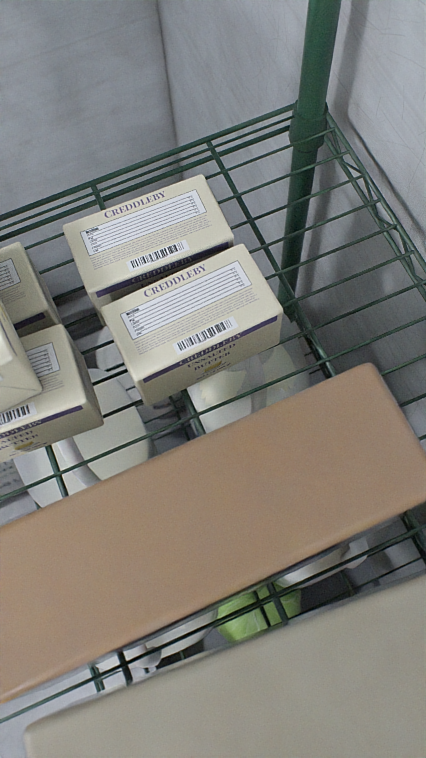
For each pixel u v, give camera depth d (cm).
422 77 47.8
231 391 72.2
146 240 48.8
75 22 108.9
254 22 74.2
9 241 151.2
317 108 58.4
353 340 85.6
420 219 56.3
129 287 49.1
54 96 120.4
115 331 46.2
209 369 49.6
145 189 154.6
